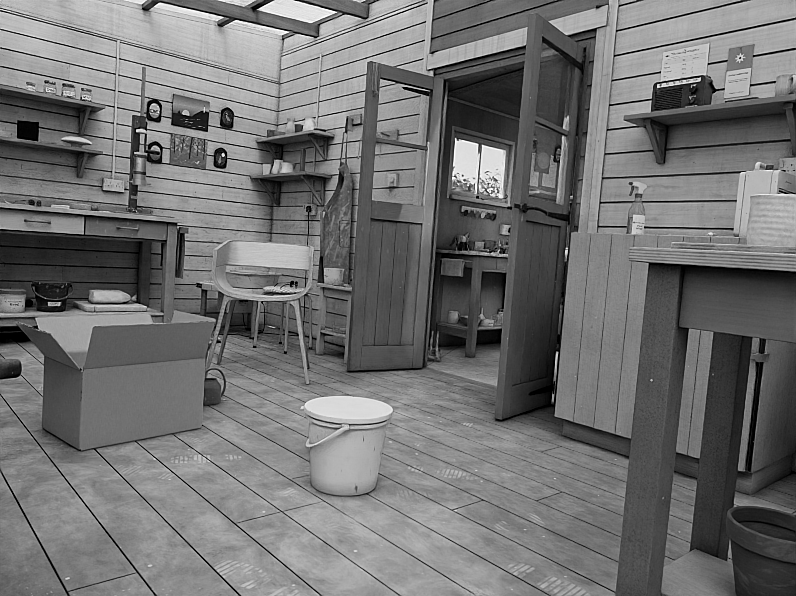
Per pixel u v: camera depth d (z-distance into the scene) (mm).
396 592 1400
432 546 1630
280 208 5487
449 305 5181
